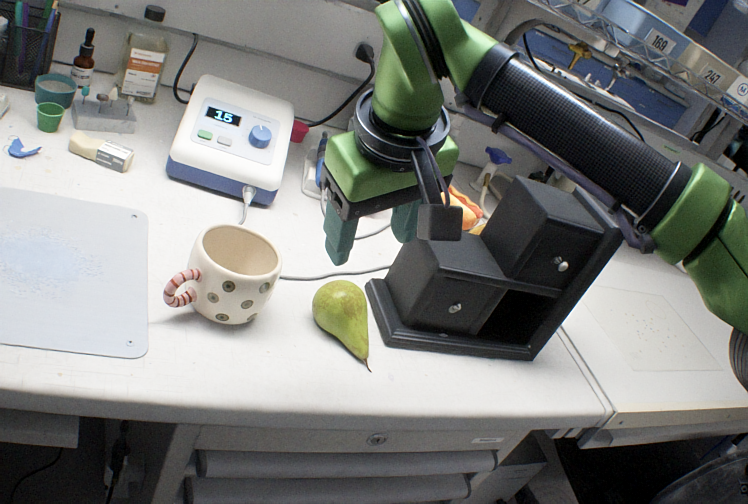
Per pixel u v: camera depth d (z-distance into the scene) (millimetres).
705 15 4786
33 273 550
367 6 1435
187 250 688
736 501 918
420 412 646
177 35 940
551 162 344
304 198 895
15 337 484
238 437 653
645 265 1313
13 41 790
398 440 752
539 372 797
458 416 671
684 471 1272
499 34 1117
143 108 906
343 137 443
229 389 556
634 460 1229
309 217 859
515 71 342
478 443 822
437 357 731
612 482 1149
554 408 747
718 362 1068
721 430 1060
